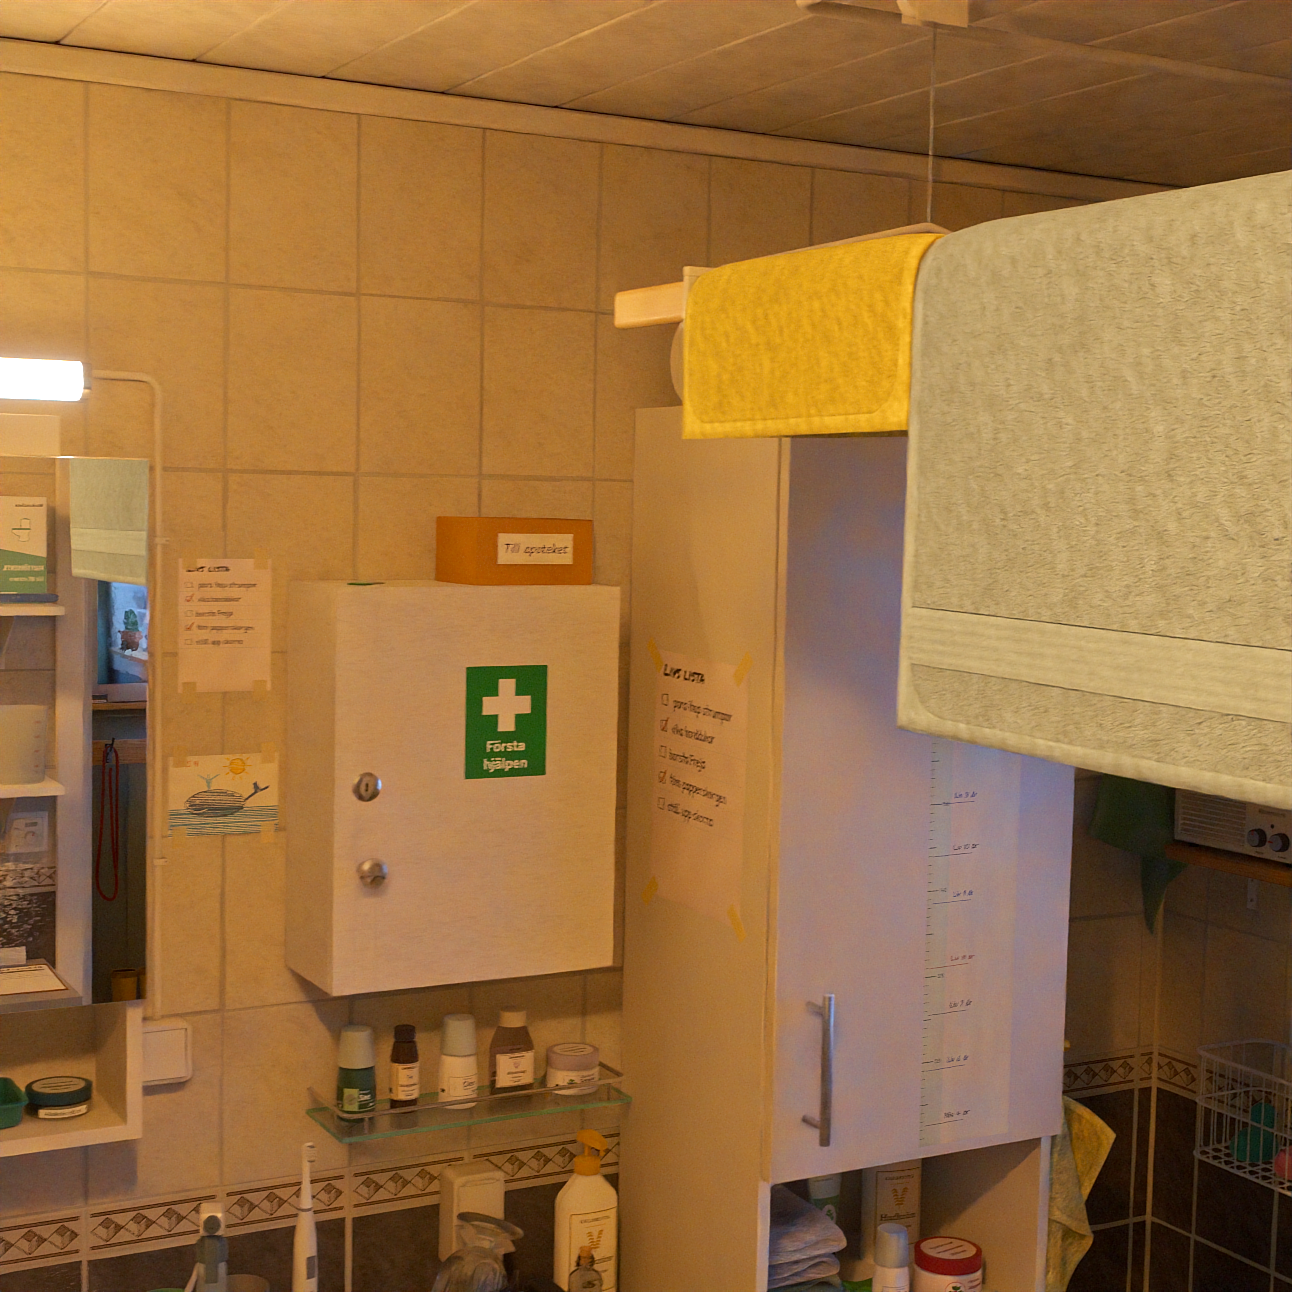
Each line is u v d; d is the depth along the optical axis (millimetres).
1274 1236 2758
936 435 1270
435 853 2191
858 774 2226
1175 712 1086
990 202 2689
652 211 2442
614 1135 2515
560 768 2258
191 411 2185
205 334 2186
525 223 2361
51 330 2106
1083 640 1151
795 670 2175
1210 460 1062
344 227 2253
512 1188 2451
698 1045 2339
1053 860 2373
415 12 1913
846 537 2194
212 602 2210
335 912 2140
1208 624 1065
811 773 2195
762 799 2206
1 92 2064
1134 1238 2963
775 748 2185
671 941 2391
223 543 2214
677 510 2361
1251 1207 2793
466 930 2217
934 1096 2313
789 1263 2385
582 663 2262
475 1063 2324
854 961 2243
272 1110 2292
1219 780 1060
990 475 1224
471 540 2226
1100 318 1133
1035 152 2599
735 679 2250
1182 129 2419
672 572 2374
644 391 2455
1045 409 1177
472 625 2192
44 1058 2147
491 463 2363
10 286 2082
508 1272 2456
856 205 2585
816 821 2204
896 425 1313
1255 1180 2598
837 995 2235
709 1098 2319
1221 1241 2845
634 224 2431
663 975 2410
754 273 1478
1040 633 1185
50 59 2073
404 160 2282
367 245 2268
